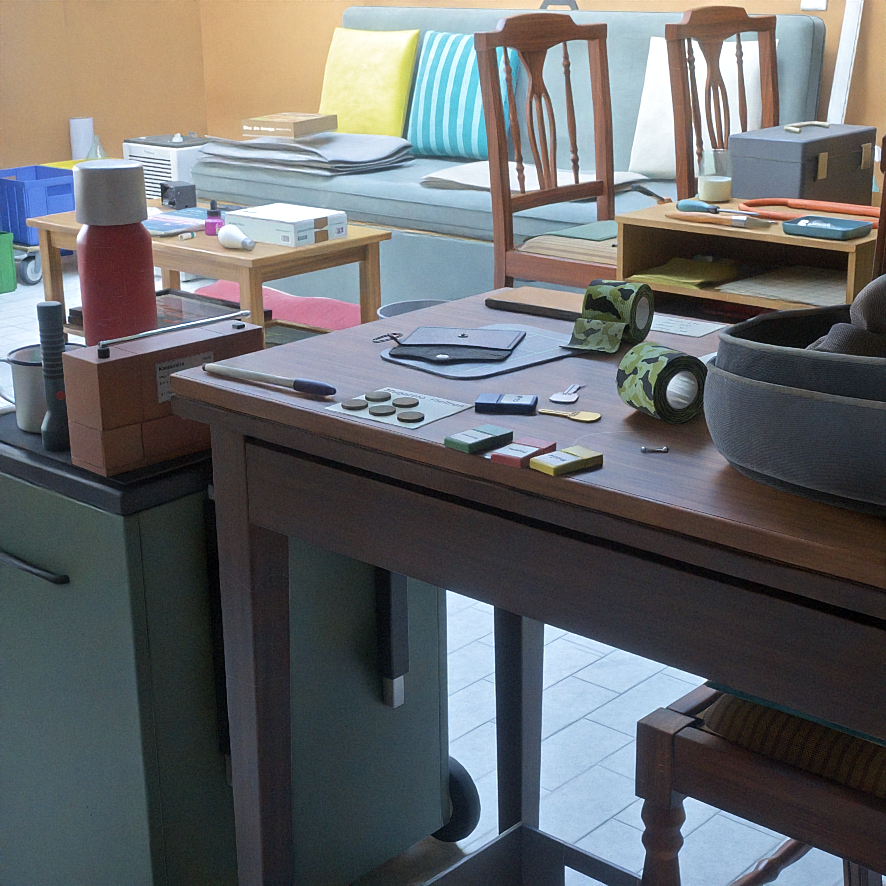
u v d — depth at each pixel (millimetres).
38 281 5423
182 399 1381
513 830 1770
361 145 5064
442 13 5258
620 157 4848
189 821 1635
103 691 1589
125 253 1647
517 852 1785
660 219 3108
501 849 1759
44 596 1623
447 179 4495
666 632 1095
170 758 1596
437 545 1231
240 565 1412
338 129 5426
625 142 4826
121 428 1504
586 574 1133
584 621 1145
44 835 1748
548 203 3743
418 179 4816
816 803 1314
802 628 1017
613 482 1089
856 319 1050
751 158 3711
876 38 4449
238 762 1489
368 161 4896
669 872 1460
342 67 5396
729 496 1058
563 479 1102
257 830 1495
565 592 1151
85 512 1531
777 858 1649
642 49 4738
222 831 1675
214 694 1625
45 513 1582
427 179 4584
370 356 1432
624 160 4840
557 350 1431
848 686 1004
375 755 1842
